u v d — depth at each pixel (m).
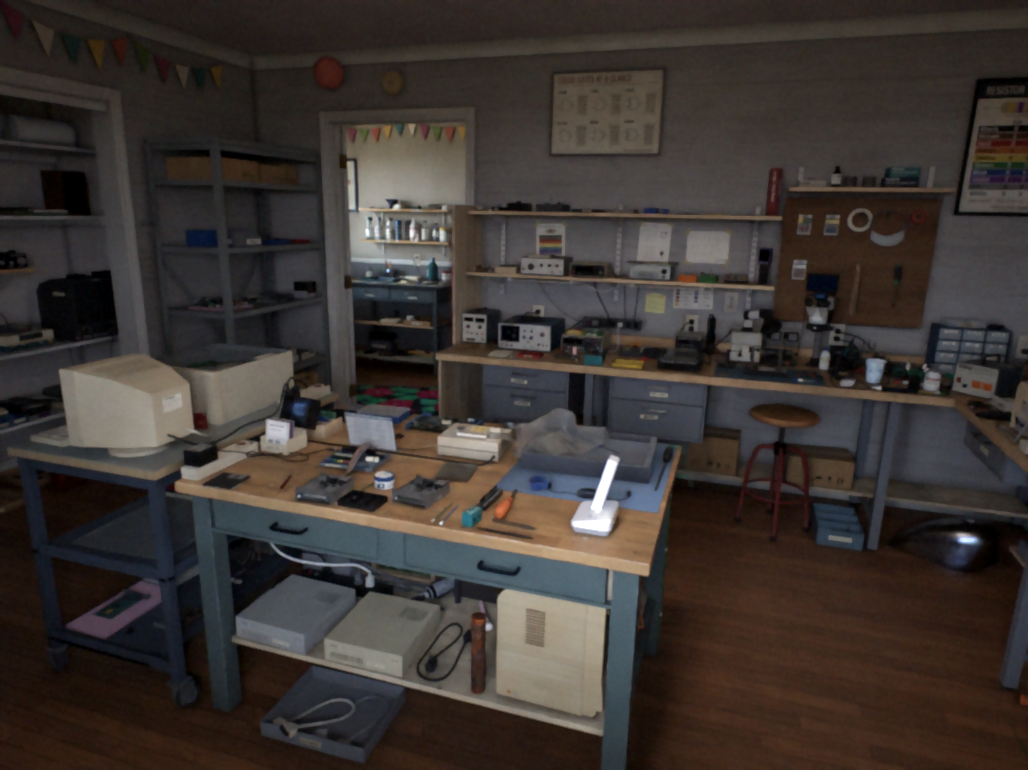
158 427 1.920
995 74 3.130
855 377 3.233
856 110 3.335
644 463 1.959
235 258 4.340
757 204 3.571
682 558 3.079
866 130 3.341
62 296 3.637
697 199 3.659
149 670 2.264
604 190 3.802
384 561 1.762
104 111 3.386
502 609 1.754
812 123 3.407
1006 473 2.392
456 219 3.674
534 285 4.056
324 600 2.132
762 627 2.571
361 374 6.426
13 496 3.544
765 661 2.373
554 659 1.735
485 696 1.827
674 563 3.033
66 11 3.128
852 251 3.456
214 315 3.696
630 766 1.908
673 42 3.514
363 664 1.920
